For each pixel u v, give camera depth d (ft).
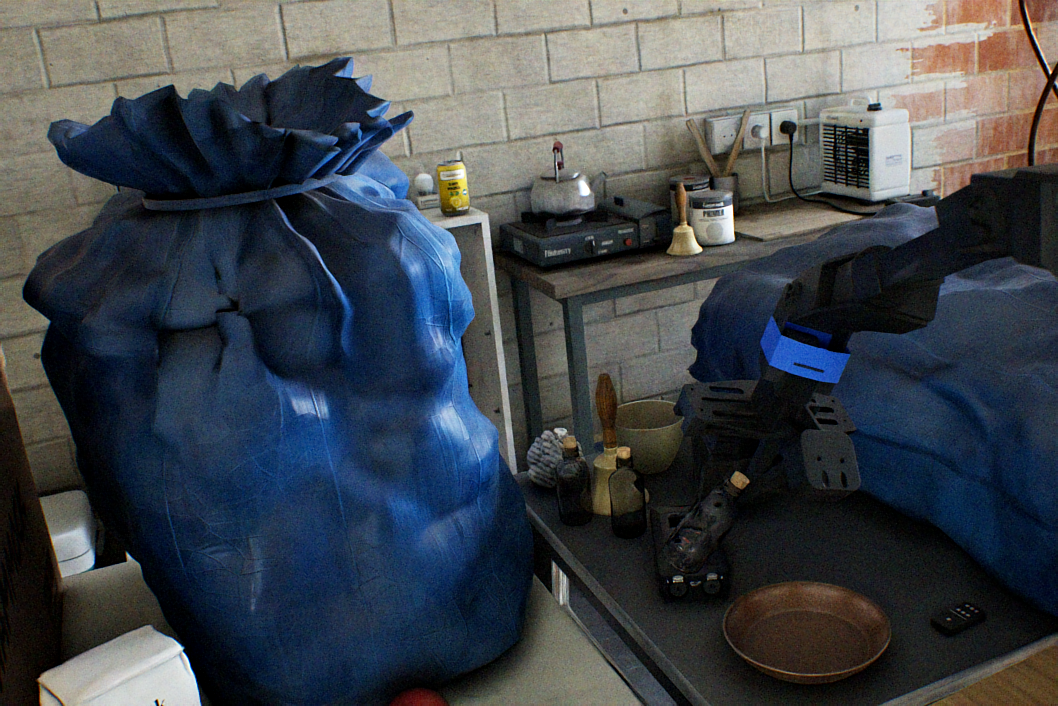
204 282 2.677
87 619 3.770
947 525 3.203
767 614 3.173
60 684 2.431
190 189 2.748
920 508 3.370
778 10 8.904
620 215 8.073
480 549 3.084
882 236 4.177
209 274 2.669
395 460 2.860
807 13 9.018
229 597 2.681
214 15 7.256
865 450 3.445
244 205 2.767
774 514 3.814
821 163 9.211
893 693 2.783
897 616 3.120
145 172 2.626
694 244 7.716
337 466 2.778
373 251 2.714
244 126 2.435
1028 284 3.533
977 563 3.349
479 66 8.053
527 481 4.301
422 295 2.772
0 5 6.749
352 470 2.803
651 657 3.135
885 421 3.359
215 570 2.703
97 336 2.685
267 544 2.688
